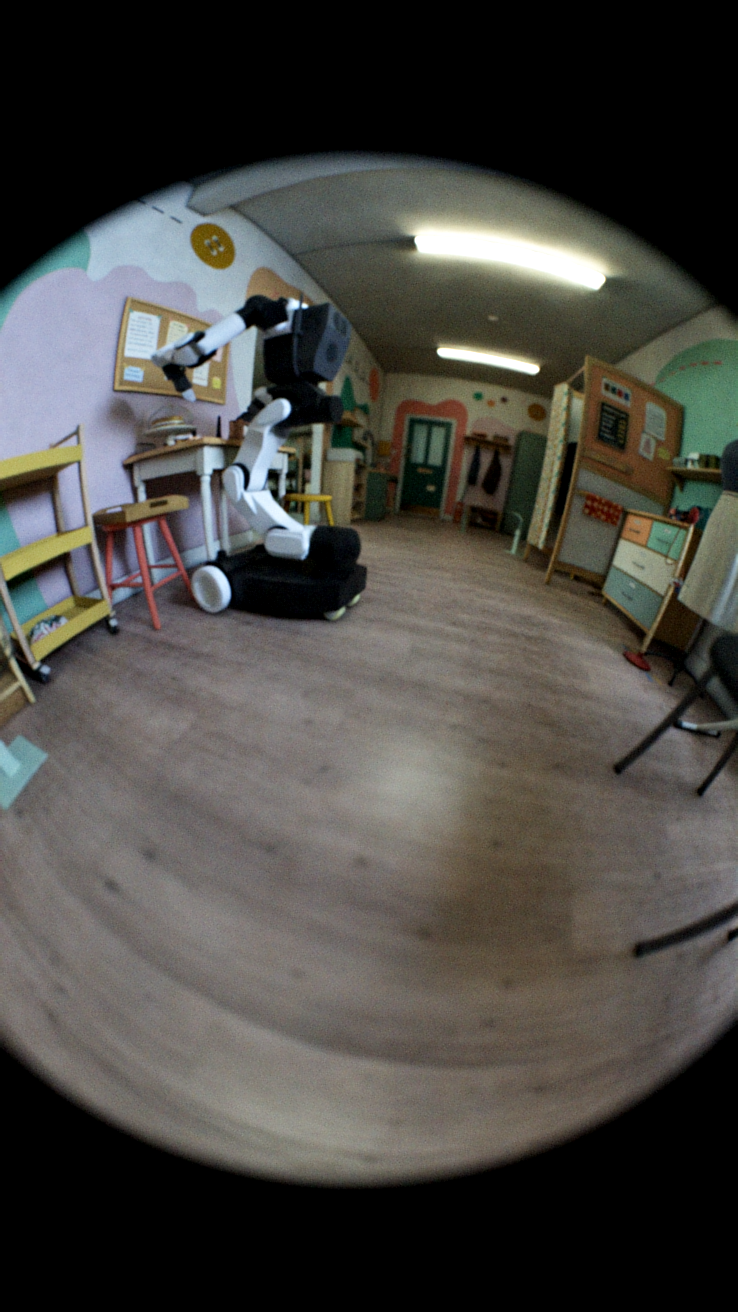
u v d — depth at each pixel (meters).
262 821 0.502
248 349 1.316
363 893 0.409
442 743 0.700
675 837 0.414
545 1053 0.134
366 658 0.984
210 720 0.697
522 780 0.610
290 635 1.073
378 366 3.638
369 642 1.072
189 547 1.691
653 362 0.854
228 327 0.486
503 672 0.981
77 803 0.434
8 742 0.484
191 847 0.433
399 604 1.392
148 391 0.886
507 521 4.624
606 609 1.885
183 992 0.224
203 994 0.231
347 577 1.109
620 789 0.567
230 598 1.183
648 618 1.322
